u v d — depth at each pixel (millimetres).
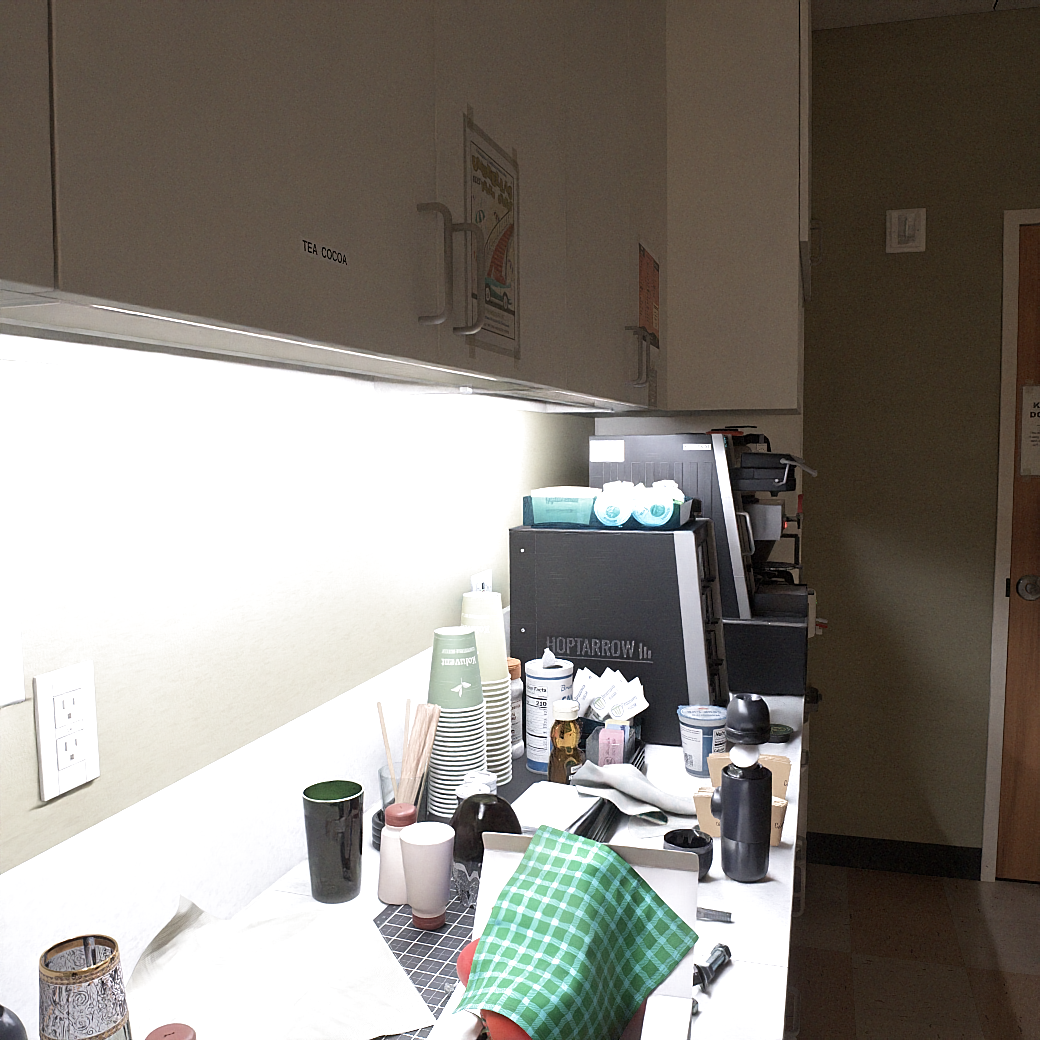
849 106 3007
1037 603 2964
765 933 1042
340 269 719
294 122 650
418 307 861
